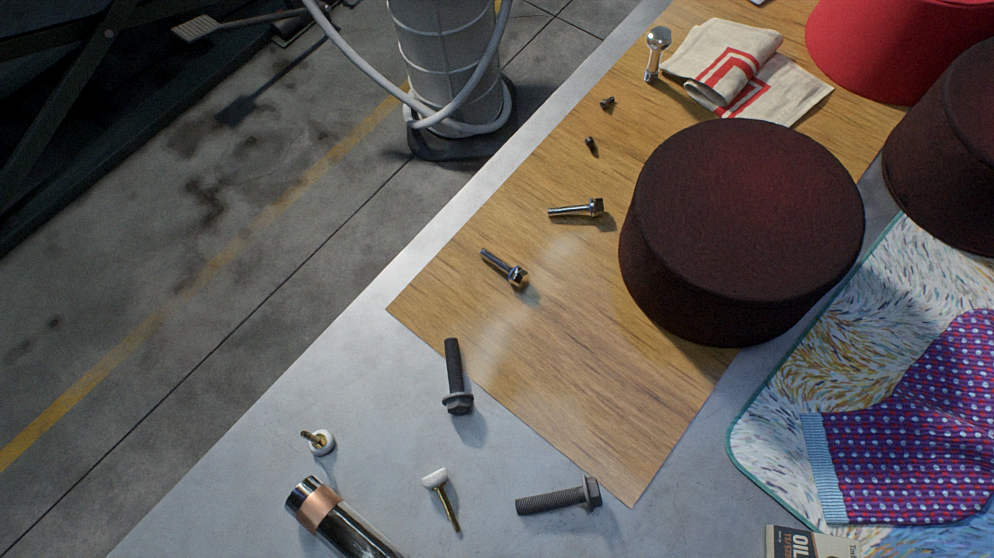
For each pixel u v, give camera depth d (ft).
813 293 1.499
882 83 2.075
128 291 5.347
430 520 1.660
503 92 5.722
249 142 5.980
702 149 1.706
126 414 4.846
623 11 6.312
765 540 1.568
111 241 5.600
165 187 5.823
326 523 1.573
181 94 6.161
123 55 6.680
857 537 1.545
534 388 1.791
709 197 1.637
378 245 5.329
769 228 1.581
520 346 1.852
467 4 4.314
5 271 5.555
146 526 1.721
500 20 4.583
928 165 1.786
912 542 1.530
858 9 2.008
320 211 5.543
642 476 1.657
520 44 6.238
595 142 2.164
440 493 1.650
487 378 1.817
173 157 5.979
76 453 4.742
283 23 6.360
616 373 1.789
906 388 1.674
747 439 1.670
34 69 6.504
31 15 7.104
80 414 4.881
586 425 1.730
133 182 5.884
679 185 1.661
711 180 1.660
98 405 4.901
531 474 1.689
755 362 1.772
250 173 5.808
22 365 5.119
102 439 4.773
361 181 5.652
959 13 1.827
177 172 5.891
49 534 4.490
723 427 1.699
